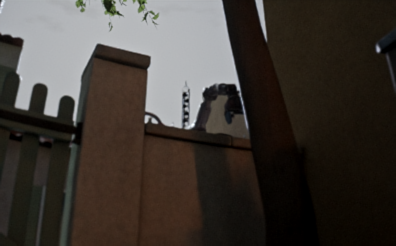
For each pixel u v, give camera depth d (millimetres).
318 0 2175
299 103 2090
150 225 1510
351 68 1803
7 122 1551
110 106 1716
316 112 1944
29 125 1580
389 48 1053
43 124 1601
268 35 2560
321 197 1718
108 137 1637
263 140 1401
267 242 1241
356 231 1453
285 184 1293
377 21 1724
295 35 2292
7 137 1548
